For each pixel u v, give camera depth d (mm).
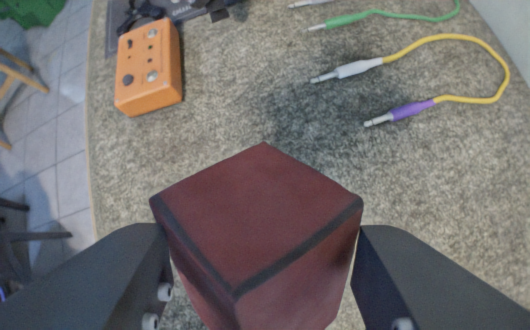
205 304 102
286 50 358
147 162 347
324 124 323
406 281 65
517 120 282
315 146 318
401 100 315
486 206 266
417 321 52
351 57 341
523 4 242
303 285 85
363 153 307
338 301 118
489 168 276
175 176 336
